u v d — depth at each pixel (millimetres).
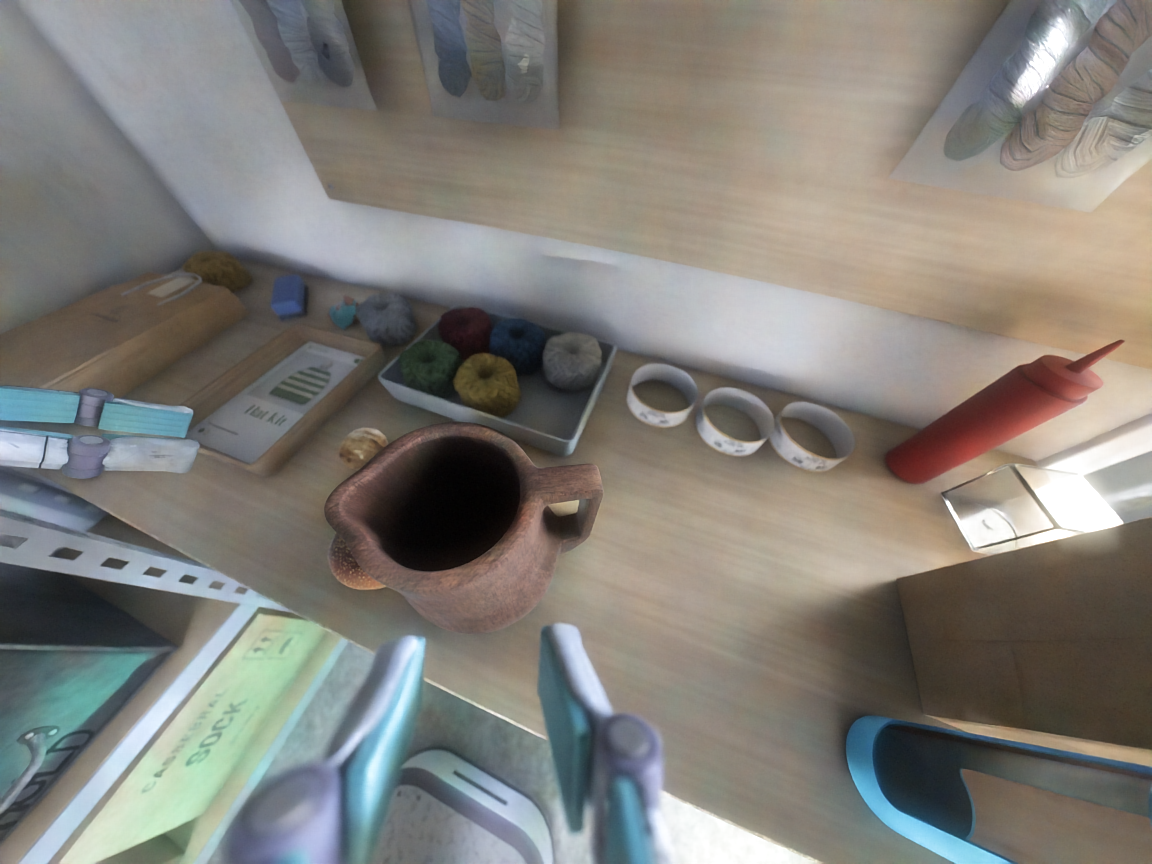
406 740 81
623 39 258
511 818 601
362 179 433
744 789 227
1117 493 969
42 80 448
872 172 269
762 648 282
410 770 616
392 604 292
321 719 836
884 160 261
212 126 462
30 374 376
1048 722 188
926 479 382
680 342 487
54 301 514
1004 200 253
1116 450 372
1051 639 207
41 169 469
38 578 504
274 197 528
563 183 358
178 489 349
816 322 396
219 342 505
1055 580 210
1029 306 298
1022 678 210
